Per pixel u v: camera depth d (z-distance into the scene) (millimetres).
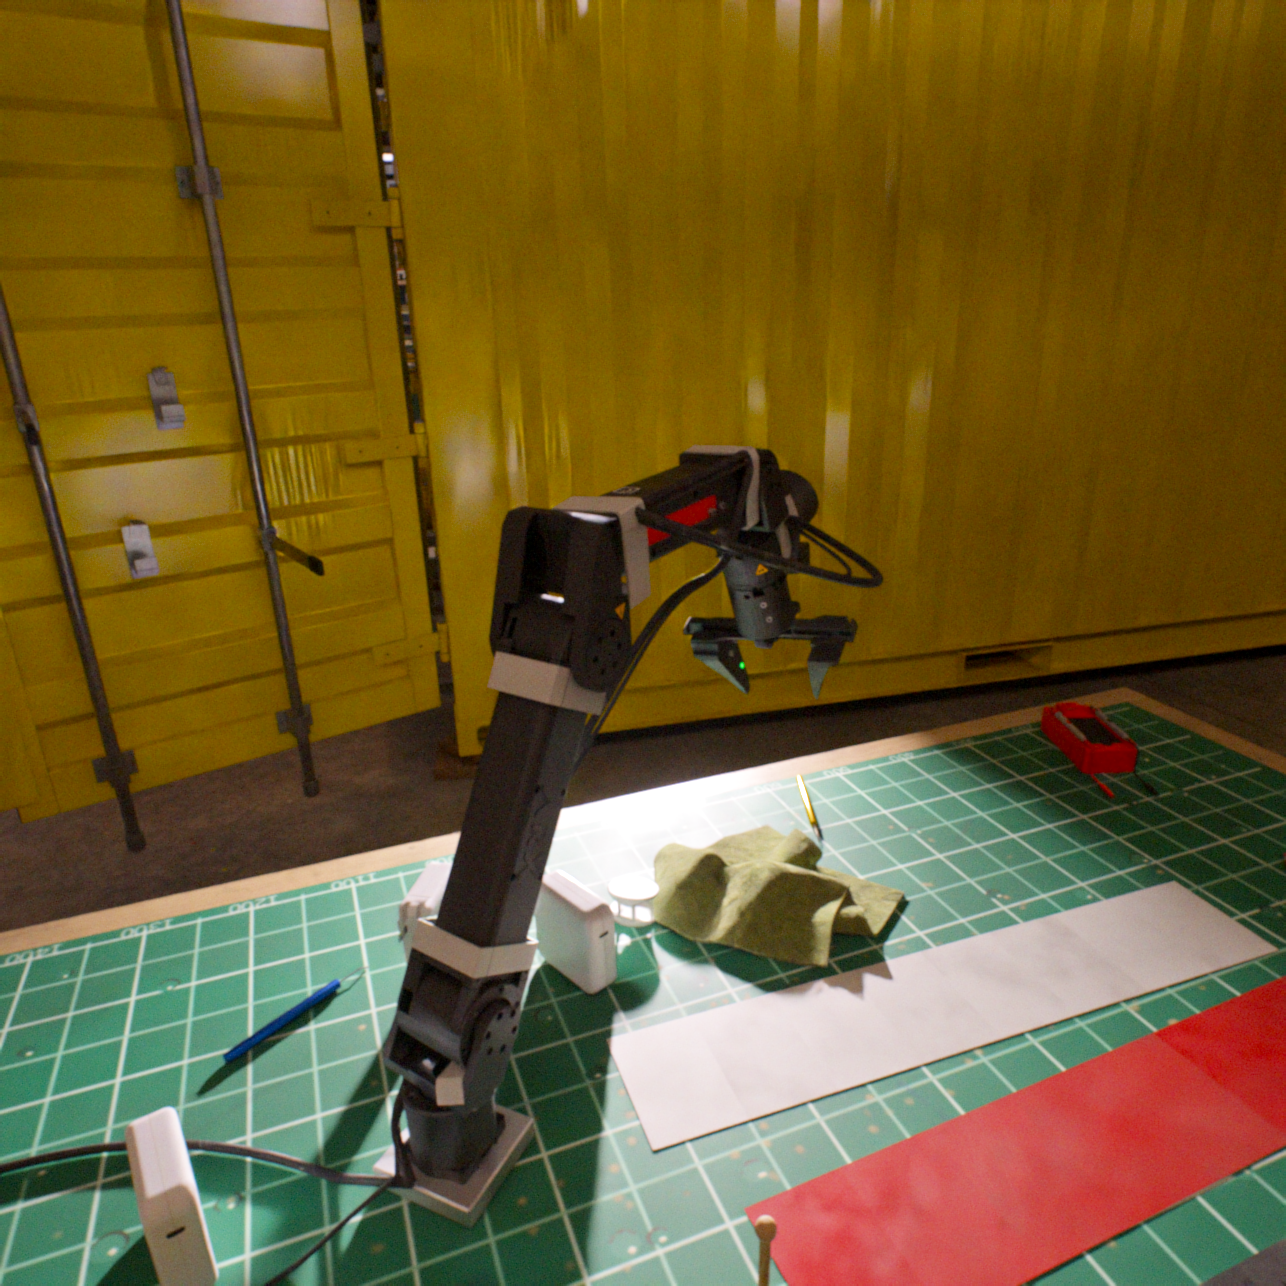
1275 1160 653
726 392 2878
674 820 1097
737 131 2631
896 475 3107
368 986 846
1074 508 3269
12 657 2272
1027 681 3693
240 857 2680
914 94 2709
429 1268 598
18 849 2755
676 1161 666
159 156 2175
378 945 900
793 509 855
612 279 2657
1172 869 977
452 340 2606
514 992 642
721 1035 776
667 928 911
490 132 2457
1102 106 2834
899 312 2917
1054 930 889
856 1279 582
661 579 3036
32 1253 615
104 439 2264
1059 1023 779
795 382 2893
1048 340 3070
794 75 2582
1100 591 3454
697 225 2658
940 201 2803
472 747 3035
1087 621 3493
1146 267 3062
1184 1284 574
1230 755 1205
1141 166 2936
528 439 2757
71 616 2262
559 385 2752
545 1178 656
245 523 2512
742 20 2538
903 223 2827
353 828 2810
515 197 2537
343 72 2342
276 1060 766
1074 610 3444
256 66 2262
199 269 2283
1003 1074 731
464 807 2907
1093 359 3093
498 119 2452
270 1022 794
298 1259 601
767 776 1190
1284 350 3265
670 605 747
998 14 2687
